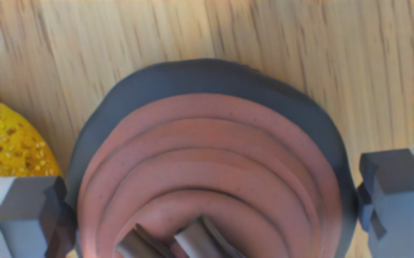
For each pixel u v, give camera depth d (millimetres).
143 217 84
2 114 128
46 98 141
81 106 141
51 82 140
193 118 97
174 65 99
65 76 139
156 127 94
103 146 101
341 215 103
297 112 98
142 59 135
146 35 133
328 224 103
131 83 100
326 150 99
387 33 127
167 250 83
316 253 98
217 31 131
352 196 103
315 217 95
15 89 141
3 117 128
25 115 143
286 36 130
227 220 83
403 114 133
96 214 95
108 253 92
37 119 143
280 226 89
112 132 101
